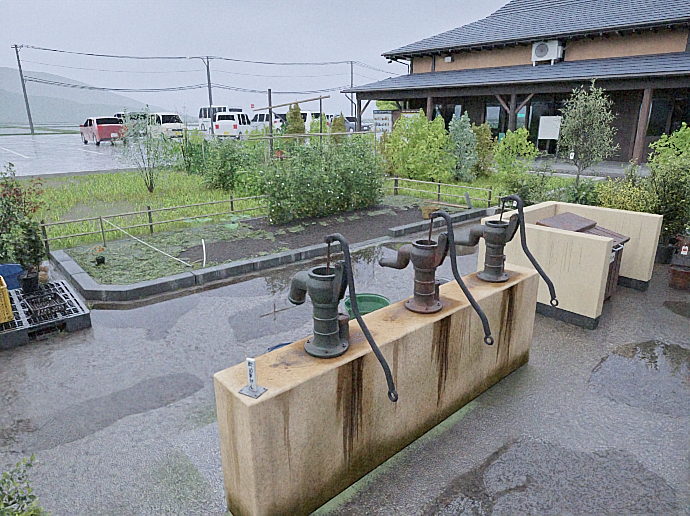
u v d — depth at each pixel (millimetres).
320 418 1971
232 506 2037
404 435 2441
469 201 8362
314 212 7580
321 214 7759
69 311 3929
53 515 2064
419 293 2491
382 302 3021
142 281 4726
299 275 2112
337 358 2019
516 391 2974
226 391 1827
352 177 7920
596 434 2569
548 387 3017
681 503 2108
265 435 1780
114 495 2171
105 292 4478
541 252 4012
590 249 3695
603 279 3706
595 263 3687
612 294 4451
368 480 2251
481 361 2850
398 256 2581
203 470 2322
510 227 2829
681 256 5805
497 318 2871
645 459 2380
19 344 3606
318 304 1991
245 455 1809
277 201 7004
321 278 1940
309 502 2038
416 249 2424
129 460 2393
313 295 1973
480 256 4492
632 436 2552
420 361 2394
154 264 5274
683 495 2153
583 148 6263
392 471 2309
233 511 2040
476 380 2860
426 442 2512
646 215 4505
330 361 1994
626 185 6307
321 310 2004
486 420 2693
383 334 2239
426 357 2424
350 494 2168
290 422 1856
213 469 2329
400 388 2324
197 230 6913
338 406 2032
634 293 4605
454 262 2333
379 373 2181
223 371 1921
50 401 2896
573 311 3899
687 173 5206
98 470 2326
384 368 1819
